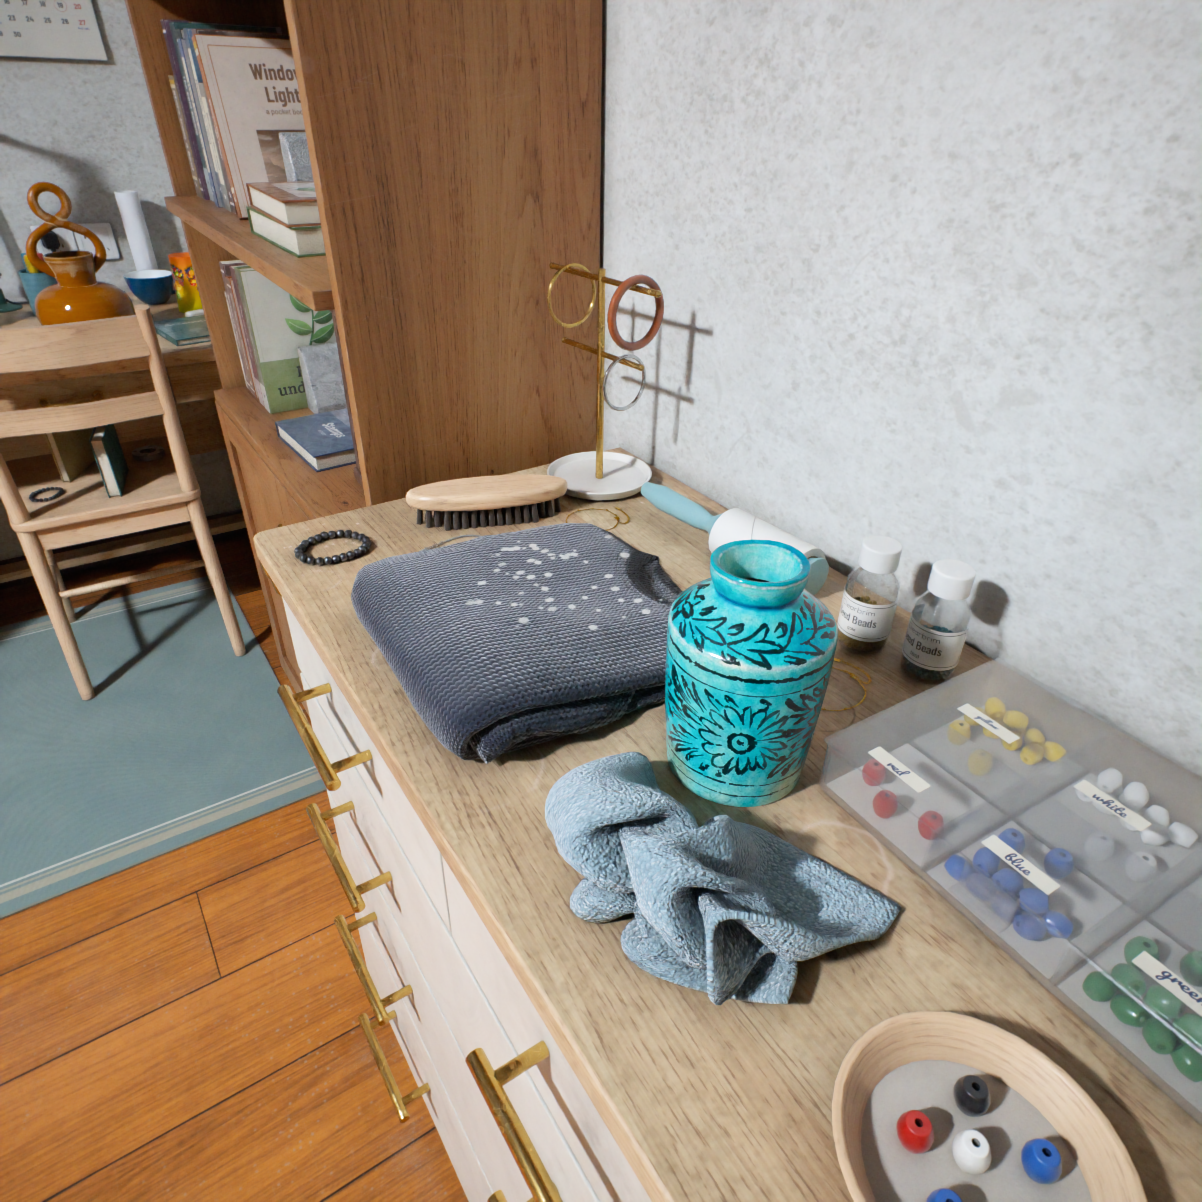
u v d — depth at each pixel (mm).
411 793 547
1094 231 529
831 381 741
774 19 685
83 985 1344
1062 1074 373
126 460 2009
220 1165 1129
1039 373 584
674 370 926
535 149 873
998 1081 387
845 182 671
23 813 1642
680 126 810
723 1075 391
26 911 1460
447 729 545
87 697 1930
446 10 770
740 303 809
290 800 1679
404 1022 1036
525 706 546
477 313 920
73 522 1767
